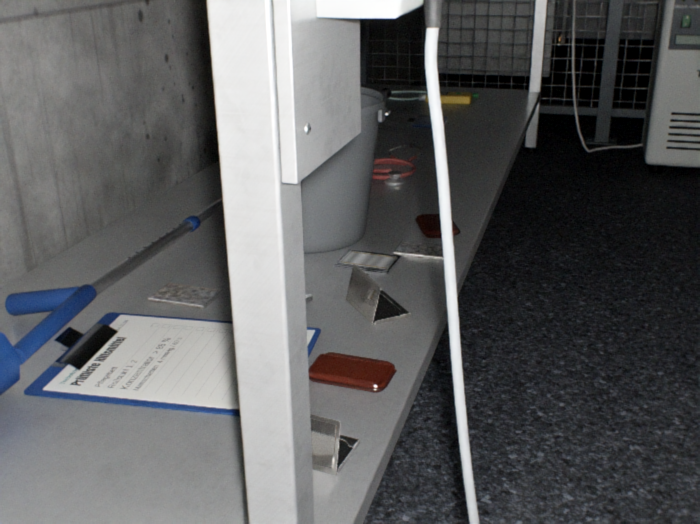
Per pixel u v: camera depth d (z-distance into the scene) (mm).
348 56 554
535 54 2721
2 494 801
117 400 955
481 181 1783
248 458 575
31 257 1403
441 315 1161
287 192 500
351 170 1347
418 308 1184
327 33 507
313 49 485
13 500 792
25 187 1370
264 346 533
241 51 459
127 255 1400
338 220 1378
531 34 4045
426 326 1129
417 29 4184
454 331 575
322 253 1394
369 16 474
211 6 454
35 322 1160
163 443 878
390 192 1718
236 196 496
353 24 558
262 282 515
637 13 5713
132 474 828
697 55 2404
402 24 3857
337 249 1408
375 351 1064
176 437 888
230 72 466
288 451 562
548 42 4036
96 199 1573
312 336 1100
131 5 1623
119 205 1654
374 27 3081
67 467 840
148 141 1738
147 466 840
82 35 1479
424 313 1168
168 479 819
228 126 480
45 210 1427
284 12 443
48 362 1050
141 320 1151
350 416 921
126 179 1669
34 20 1350
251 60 460
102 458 854
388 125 2319
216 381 990
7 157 1320
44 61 1385
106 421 919
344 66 548
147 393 966
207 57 1962
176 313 1181
